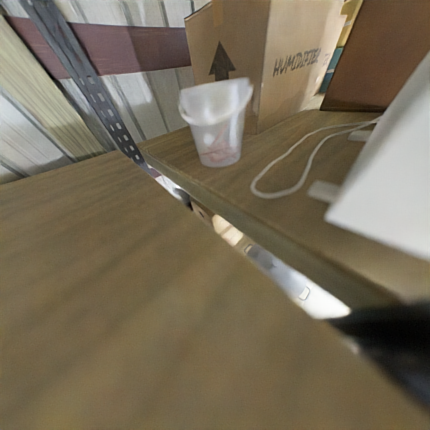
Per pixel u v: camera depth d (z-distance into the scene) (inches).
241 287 7.28
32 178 21.25
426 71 7.52
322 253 8.04
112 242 10.61
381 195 6.43
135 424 4.98
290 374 5.21
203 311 6.77
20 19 20.52
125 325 6.84
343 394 4.86
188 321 6.59
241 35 17.37
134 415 5.10
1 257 11.03
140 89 32.13
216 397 5.07
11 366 6.54
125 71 28.42
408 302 5.97
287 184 12.88
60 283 8.86
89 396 5.55
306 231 9.14
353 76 22.38
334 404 4.76
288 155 16.80
